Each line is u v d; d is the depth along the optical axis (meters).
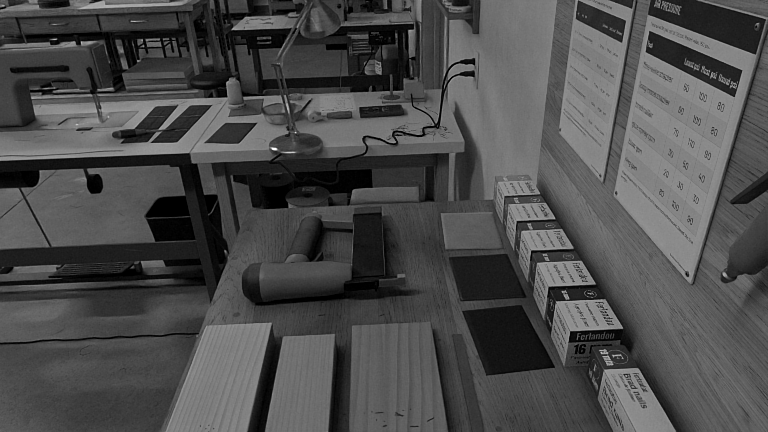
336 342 0.760
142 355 2.049
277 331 0.784
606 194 0.768
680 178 0.572
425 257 0.939
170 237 2.387
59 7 3.998
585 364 0.708
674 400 0.611
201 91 4.311
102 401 1.860
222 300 0.851
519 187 1.028
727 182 0.502
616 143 0.729
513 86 1.326
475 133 1.855
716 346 0.529
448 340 0.758
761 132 0.455
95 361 2.029
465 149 2.076
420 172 3.396
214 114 2.087
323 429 0.597
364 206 1.107
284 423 0.605
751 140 0.467
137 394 1.882
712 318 0.534
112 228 2.894
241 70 5.733
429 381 0.669
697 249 0.547
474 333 0.767
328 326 0.790
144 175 3.475
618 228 0.734
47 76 1.936
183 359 2.024
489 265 0.911
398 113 2.006
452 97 2.358
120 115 2.109
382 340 0.735
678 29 0.564
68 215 3.035
